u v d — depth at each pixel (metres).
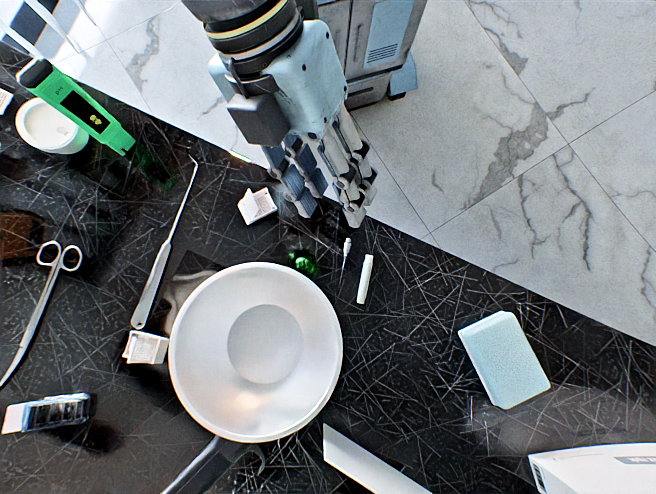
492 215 1.400
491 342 0.438
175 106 1.429
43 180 0.484
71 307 0.464
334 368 0.394
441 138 1.436
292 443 0.449
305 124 0.293
